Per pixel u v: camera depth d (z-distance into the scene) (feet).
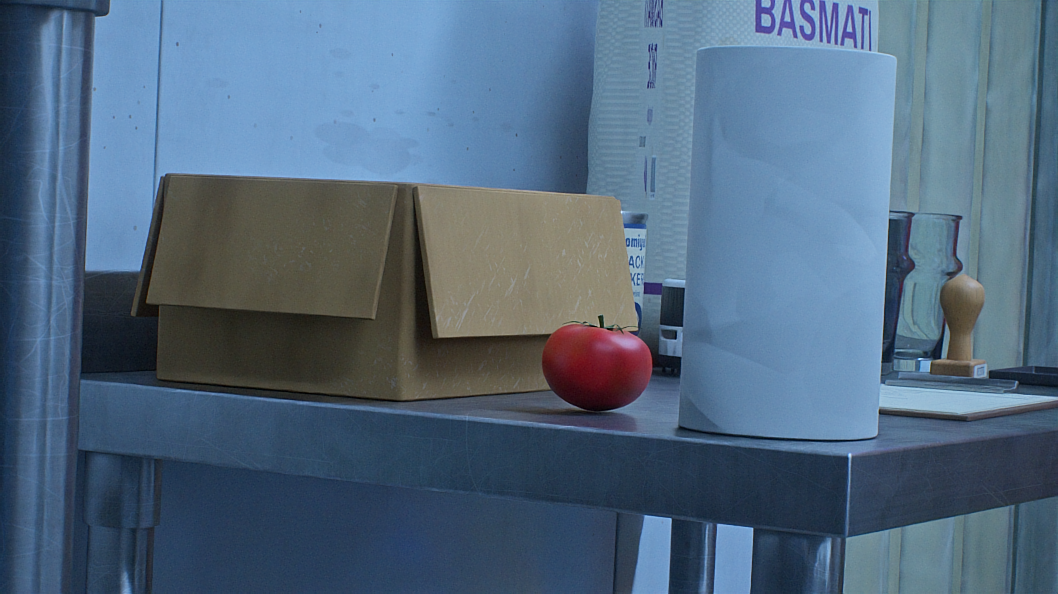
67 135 2.348
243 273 4.480
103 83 4.900
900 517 3.962
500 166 6.148
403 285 4.383
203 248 4.535
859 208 3.991
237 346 4.551
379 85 5.692
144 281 4.666
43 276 2.338
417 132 5.833
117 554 4.676
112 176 4.938
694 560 6.666
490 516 6.201
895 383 5.340
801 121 3.953
